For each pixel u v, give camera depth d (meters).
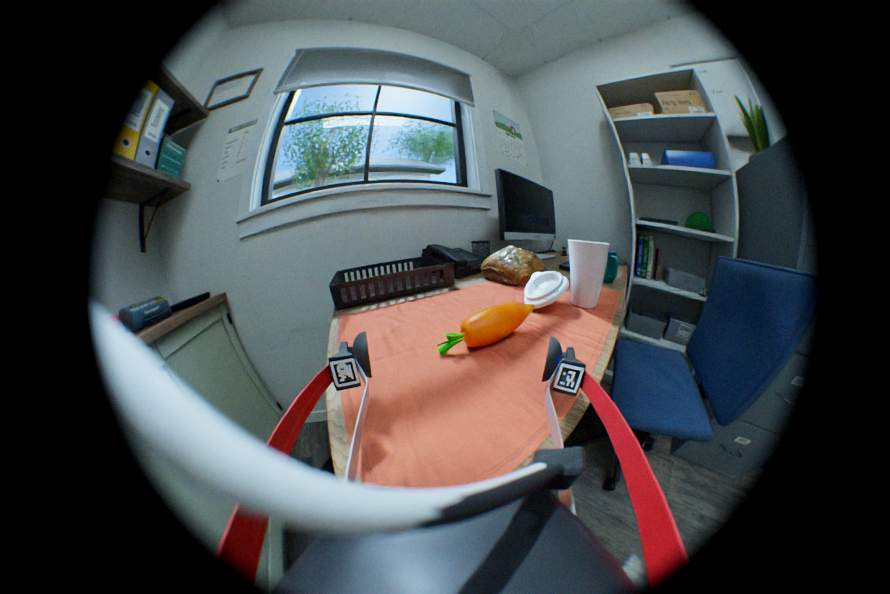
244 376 0.222
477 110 0.696
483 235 0.904
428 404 0.118
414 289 0.408
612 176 0.636
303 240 0.457
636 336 0.509
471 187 0.855
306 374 0.501
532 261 0.412
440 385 0.141
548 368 0.104
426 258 0.632
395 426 0.092
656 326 0.411
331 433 0.069
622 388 0.253
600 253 0.215
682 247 0.299
